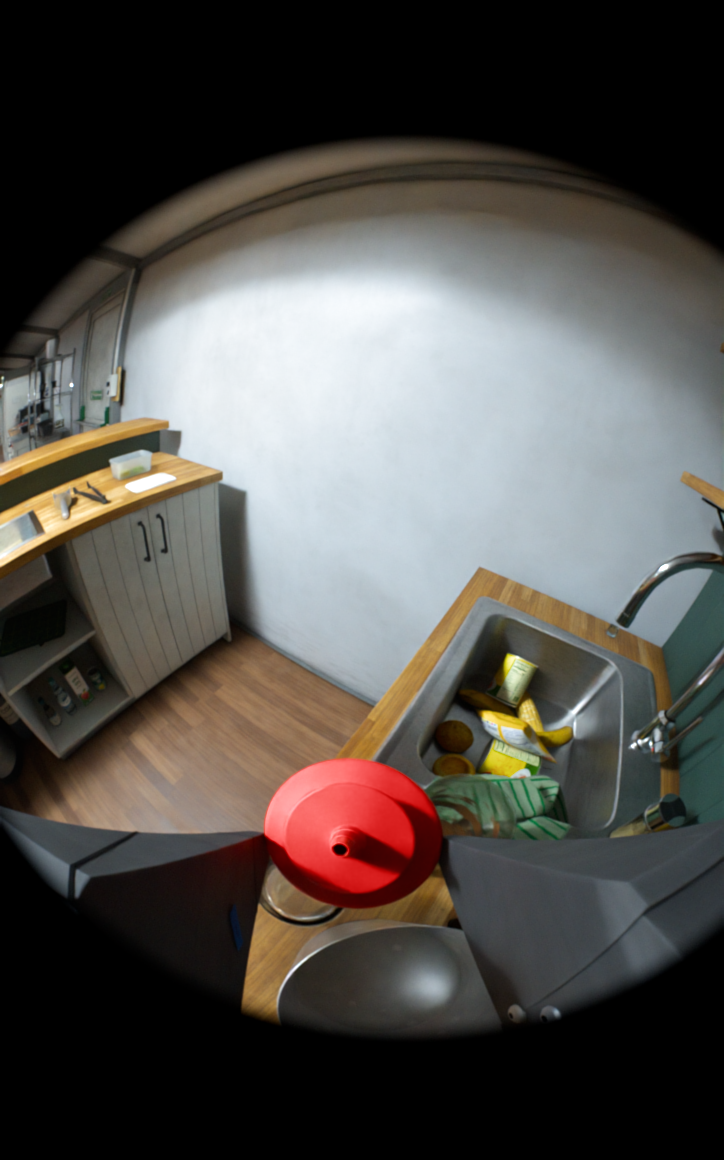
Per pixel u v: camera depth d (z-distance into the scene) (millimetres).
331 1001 127
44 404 2497
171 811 870
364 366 875
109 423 1534
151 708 1196
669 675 664
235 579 1618
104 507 780
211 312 943
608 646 726
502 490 903
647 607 856
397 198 509
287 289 811
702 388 523
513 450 837
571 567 913
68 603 924
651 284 434
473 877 61
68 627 843
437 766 561
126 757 963
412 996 146
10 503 646
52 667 1022
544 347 666
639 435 668
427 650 609
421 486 997
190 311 977
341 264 706
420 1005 134
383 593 1242
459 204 478
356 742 432
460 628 673
